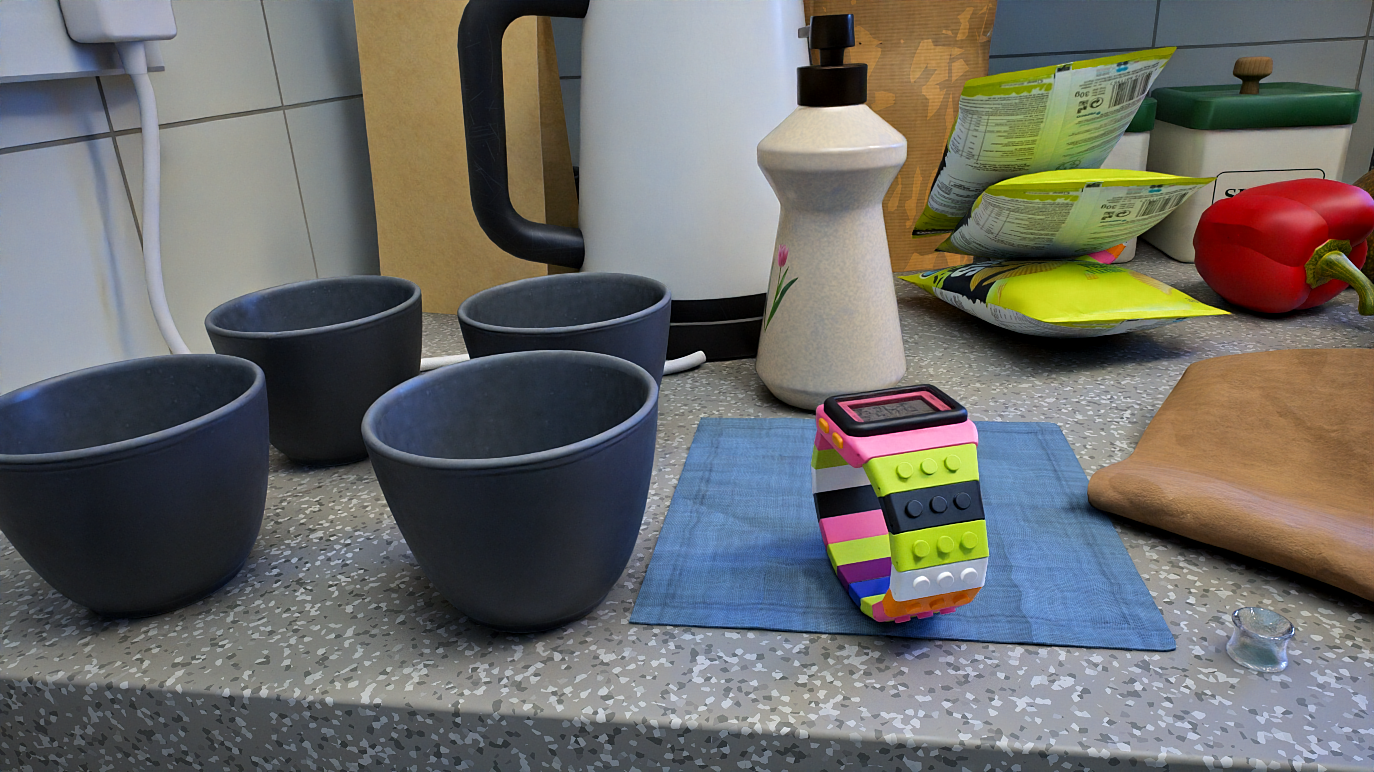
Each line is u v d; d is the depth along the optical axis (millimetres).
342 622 295
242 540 312
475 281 609
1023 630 271
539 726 252
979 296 502
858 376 419
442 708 256
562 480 249
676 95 478
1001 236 498
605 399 316
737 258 501
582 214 541
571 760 255
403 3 583
